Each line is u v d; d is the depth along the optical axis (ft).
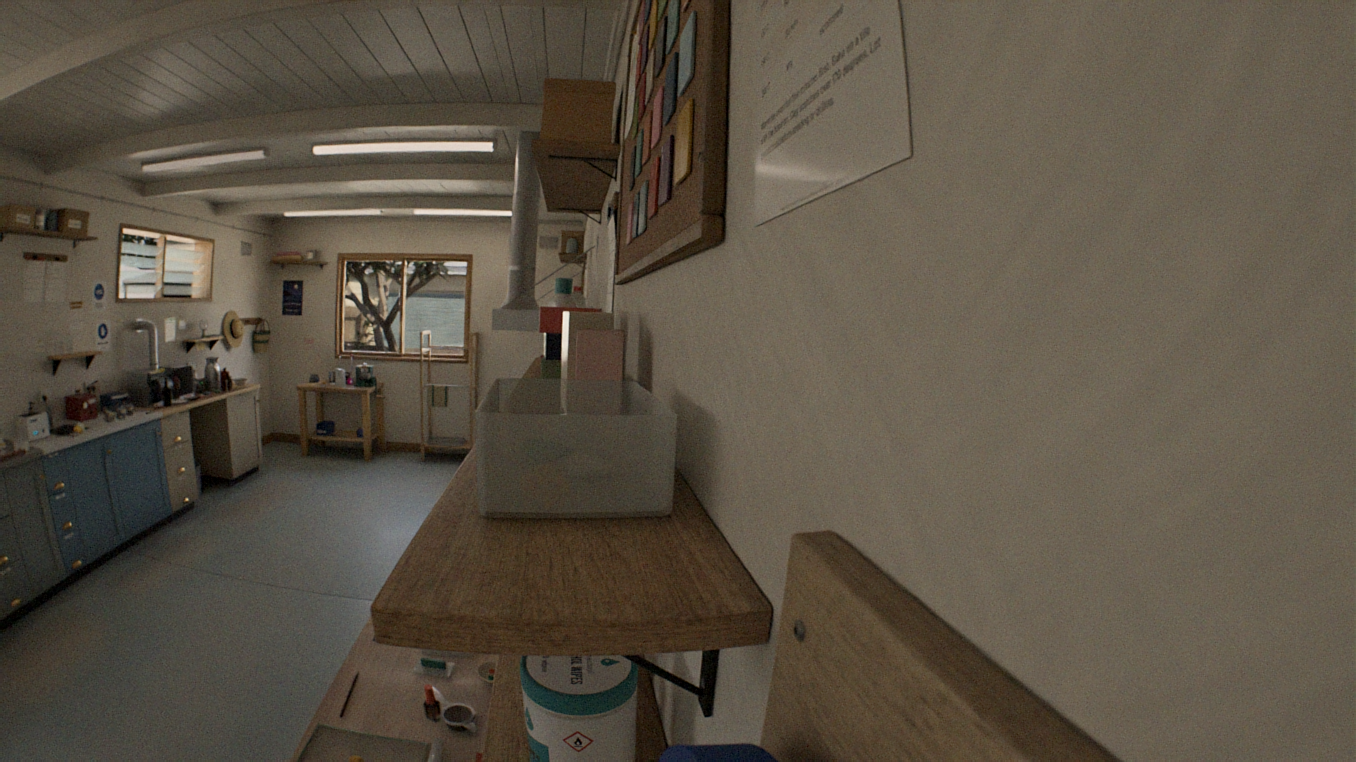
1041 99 0.310
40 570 4.738
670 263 1.813
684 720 1.340
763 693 0.796
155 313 11.004
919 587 0.446
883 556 0.514
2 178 4.587
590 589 0.828
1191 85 0.183
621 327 3.497
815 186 0.706
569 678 1.231
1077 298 0.294
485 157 11.018
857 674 0.429
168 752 3.576
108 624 5.276
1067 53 0.276
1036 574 0.308
